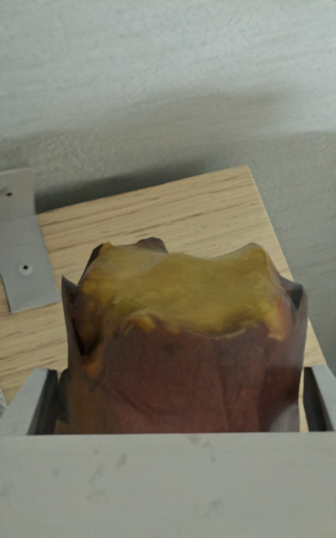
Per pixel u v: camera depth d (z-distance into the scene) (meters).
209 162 0.572
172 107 0.514
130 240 0.523
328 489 0.184
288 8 0.473
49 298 0.504
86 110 0.494
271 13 0.473
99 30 0.446
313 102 0.551
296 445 0.198
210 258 0.285
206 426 0.256
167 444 0.198
